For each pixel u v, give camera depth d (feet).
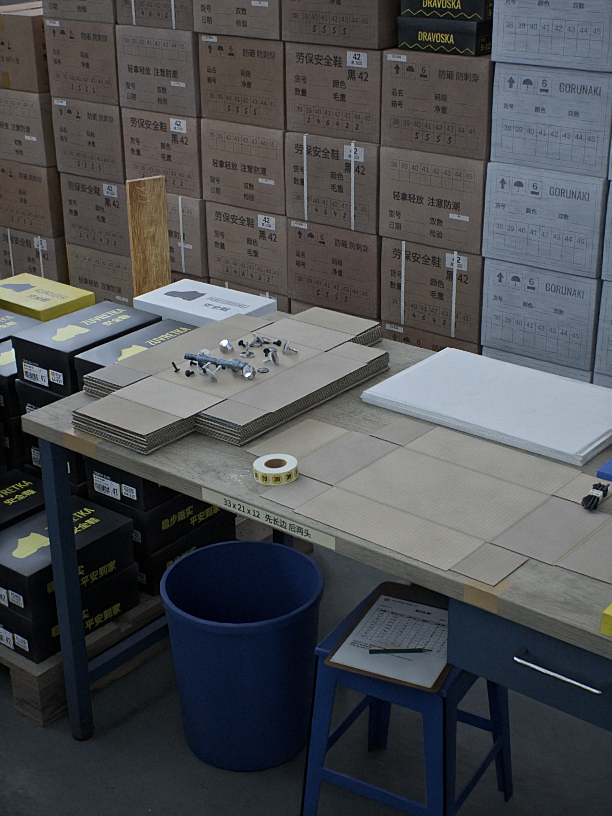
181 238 16.229
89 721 9.348
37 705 9.445
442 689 7.460
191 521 10.439
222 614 9.567
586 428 7.865
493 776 8.944
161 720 9.572
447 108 13.154
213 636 8.474
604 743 9.258
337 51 13.835
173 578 9.102
